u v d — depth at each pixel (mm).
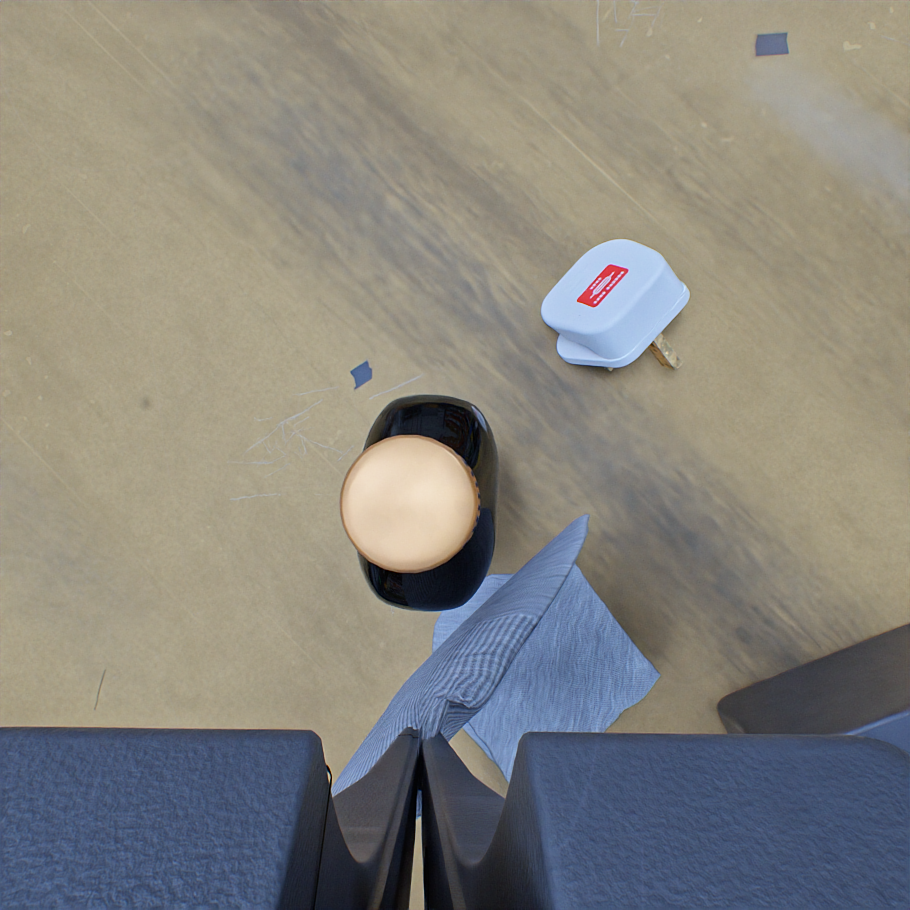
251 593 298
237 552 299
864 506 286
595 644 282
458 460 155
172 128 310
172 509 301
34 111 314
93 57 313
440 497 154
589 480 292
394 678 293
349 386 300
